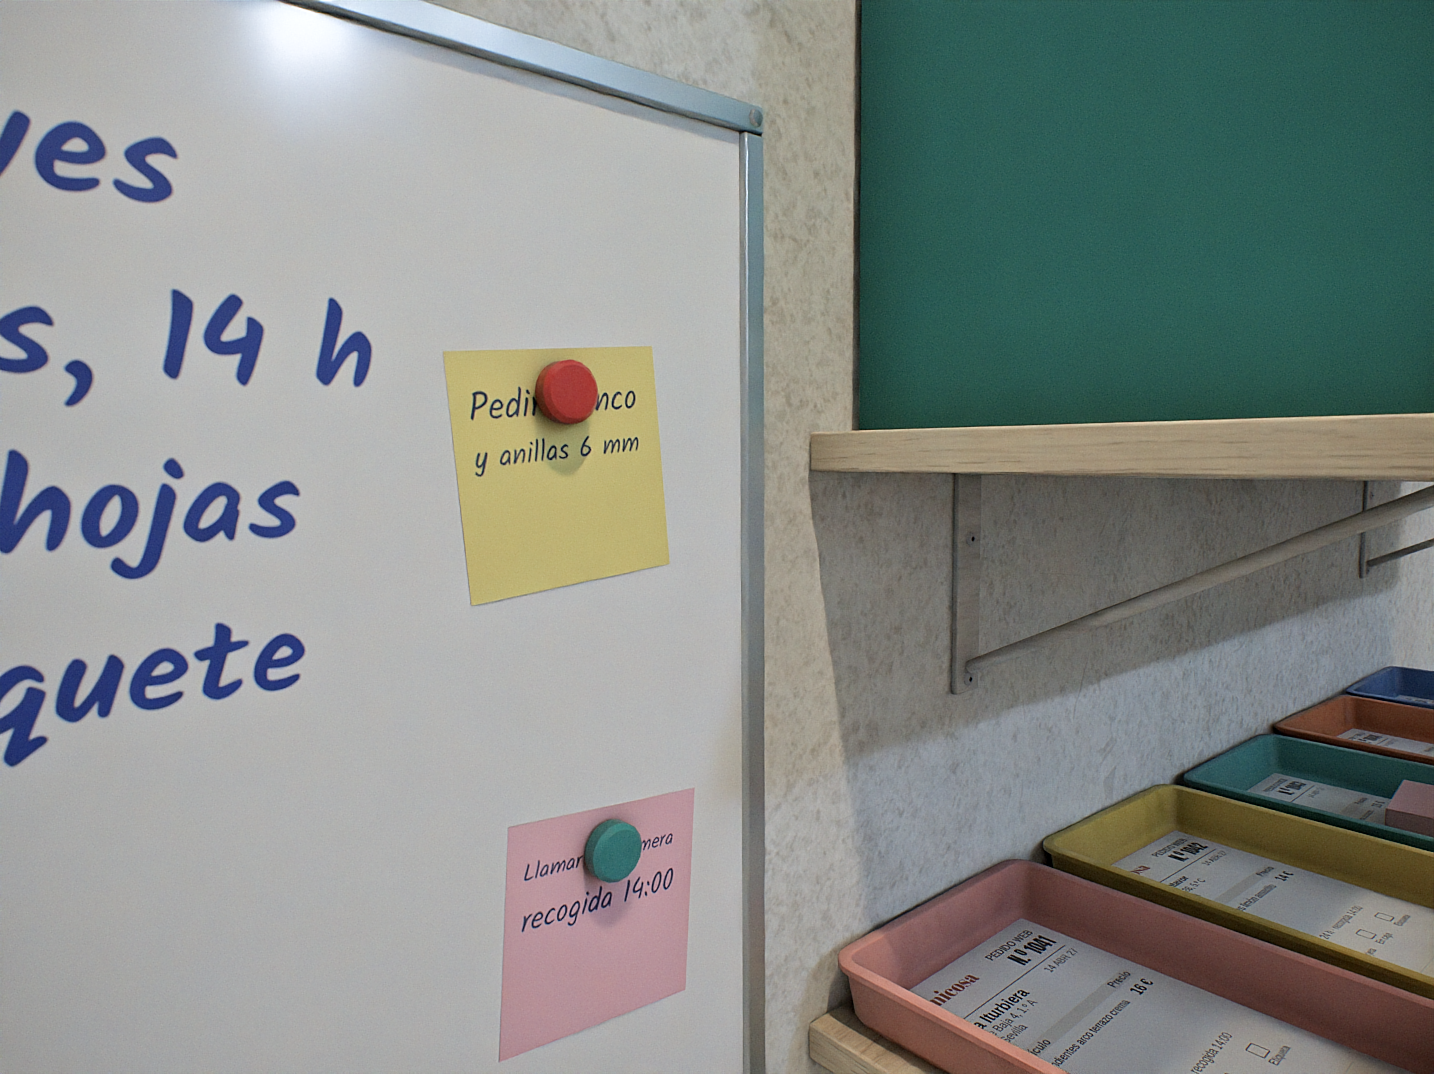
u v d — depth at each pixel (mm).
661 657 393
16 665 252
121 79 259
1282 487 862
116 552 265
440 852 334
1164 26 348
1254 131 328
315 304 296
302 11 288
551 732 361
